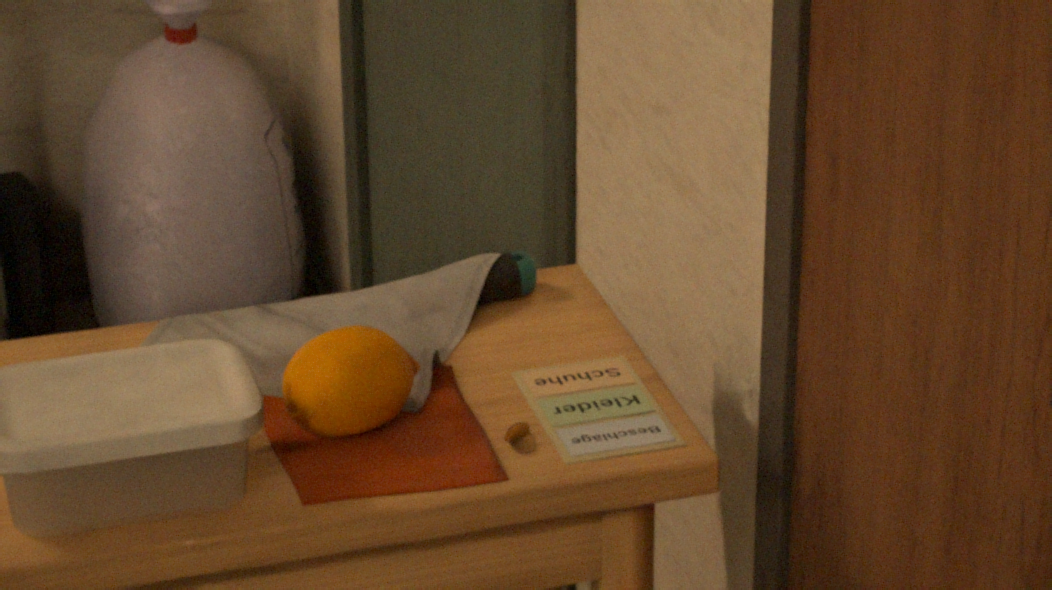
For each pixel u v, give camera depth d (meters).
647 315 2.252
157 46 3.470
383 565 1.797
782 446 1.903
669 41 2.096
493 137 2.699
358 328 1.804
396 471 1.772
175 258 3.413
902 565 1.730
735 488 2.086
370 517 1.727
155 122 3.396
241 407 1.700
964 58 1.533
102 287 3.551
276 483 1.761
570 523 1.825
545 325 1.964
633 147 2.226
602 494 1.771
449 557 1.809
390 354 1.794
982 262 1.547
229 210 3.410
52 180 3.742
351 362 1.776
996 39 1.489
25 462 1.657
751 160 1.949
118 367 1.759
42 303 3.534
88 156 3.520
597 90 2.306
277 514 1.726
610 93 2.270
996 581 1.588
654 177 2.181
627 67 2.213
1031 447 1.516
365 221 3.369
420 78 2.985
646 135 2.187
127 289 3.461
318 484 1.757
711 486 1.793
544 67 2.424
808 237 1.816
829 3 1.723
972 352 1.578
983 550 1.601
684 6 2.049
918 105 1.606
